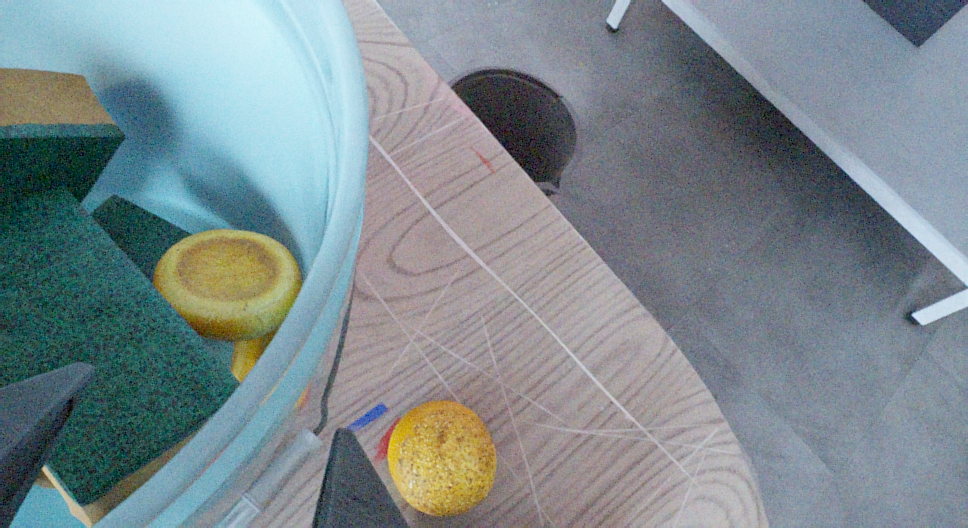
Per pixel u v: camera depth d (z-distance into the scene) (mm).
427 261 501
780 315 1504
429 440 406
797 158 1750
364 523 130
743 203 1631
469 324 486
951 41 1761
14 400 126
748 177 1675
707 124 1724
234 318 328
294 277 353
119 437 267
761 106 1807
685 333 1420
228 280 340
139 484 285
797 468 1341
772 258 1574
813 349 1484
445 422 415
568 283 523
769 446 1348
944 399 1512
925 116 1588
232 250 353
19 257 296
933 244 1441
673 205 1573
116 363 284
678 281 1477
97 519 274
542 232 538
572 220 1481
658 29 1845
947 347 1584
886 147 1501
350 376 448
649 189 1577
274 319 339
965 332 1620
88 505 258
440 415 419
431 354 468
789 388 1422
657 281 1463
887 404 1466
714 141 1702
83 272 303
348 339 459
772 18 1612
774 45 1567
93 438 264
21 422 121
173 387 286
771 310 1504
